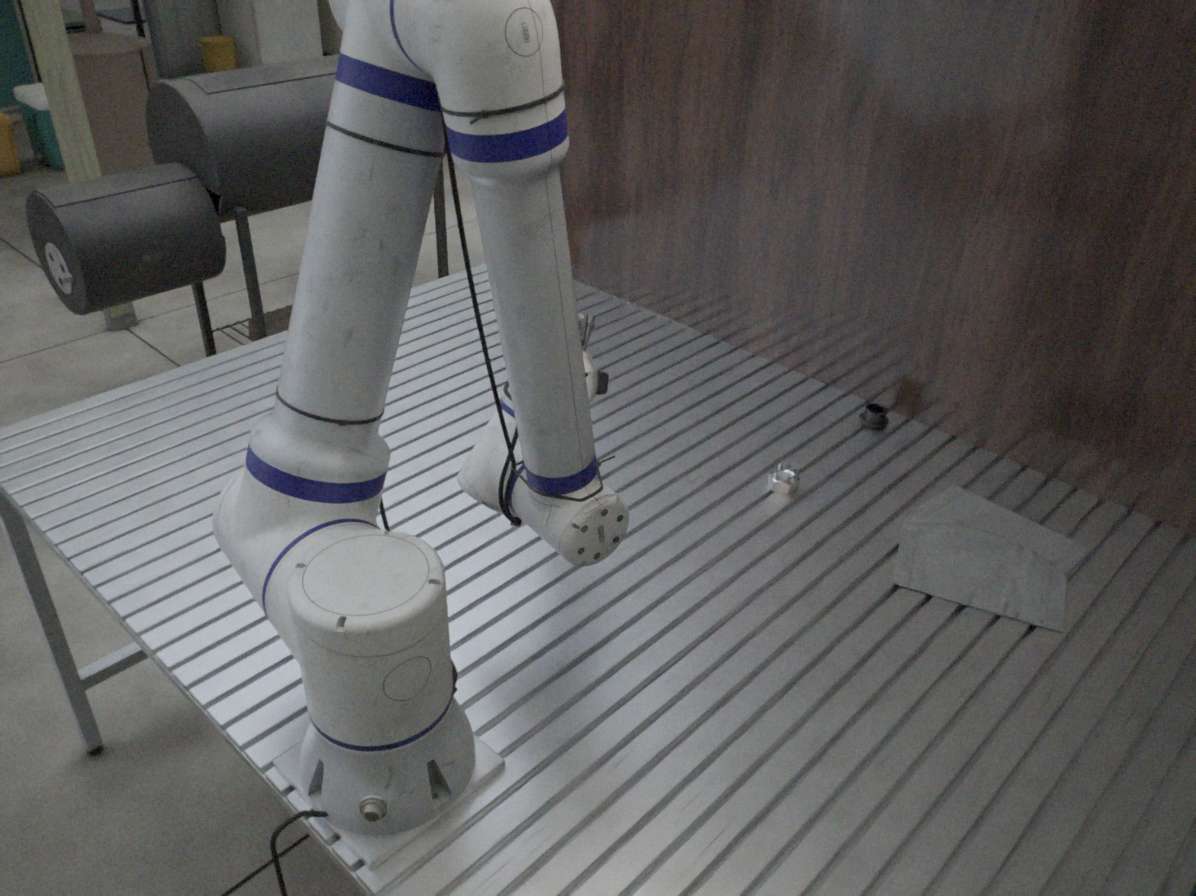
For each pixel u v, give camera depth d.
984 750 1.211
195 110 2.771
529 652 1.313
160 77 7.427
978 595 1.435
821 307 1.911
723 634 1.353
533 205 0.918
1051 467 1.704
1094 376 1.593
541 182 0.910
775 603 1.410
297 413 1.043
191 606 1.371
